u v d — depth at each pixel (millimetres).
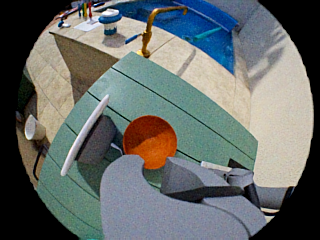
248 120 574
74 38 423
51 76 999
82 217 143
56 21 1374
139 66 350
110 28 453
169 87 353
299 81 228
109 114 271
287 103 317
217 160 315
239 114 558
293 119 254
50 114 879
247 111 600
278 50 422
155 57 513
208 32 1043
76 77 1142
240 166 331
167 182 94
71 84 1093
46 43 1072
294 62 256
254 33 910
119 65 330
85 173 202
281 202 52
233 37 1248
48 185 136
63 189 157
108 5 698
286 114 310
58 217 99
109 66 591
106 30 457
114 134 246
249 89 722
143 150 260
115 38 496
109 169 56
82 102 257
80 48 535
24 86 523
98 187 200
